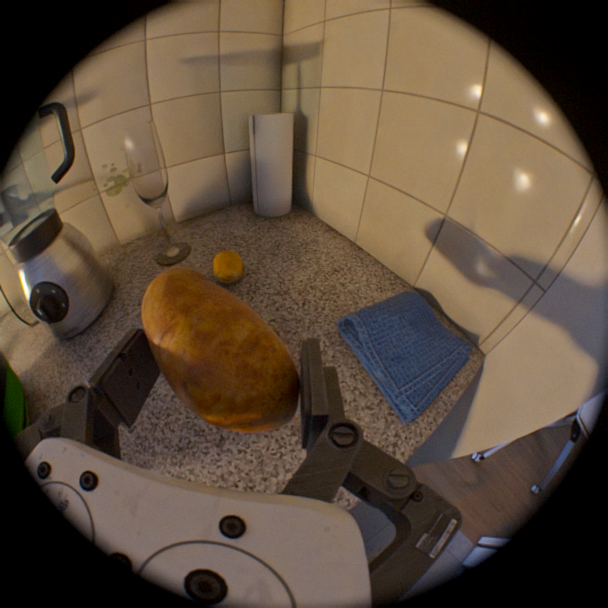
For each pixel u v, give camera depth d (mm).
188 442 189
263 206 486
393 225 345
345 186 397
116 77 193
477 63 108
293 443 199
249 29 248
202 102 335
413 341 264
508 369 236
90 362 232
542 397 183
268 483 169
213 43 244
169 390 226
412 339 265
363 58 216
